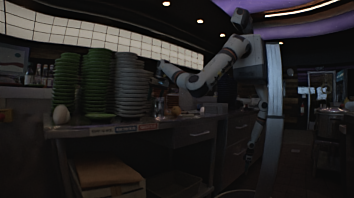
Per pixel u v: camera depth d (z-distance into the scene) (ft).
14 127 2.403
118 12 9.848
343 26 8.200
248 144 3.812
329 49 13.375
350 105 6.041
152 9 11.135
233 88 6.311
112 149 4.196
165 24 13.058
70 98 2.507
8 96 2.317
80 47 9.986
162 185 4.157
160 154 5.421
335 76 13.025
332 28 8.437
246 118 5.445
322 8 7.822
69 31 9.229
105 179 1.802
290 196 4.108
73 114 3.011
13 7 6.777
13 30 6.771
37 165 2.672
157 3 10.275
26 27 7.131
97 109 2.777
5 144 2.317
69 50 9.574
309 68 15.118
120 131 2.187
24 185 2.496
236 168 5.076
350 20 7.647
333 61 13.159
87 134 1.850
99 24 10.892
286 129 17.057
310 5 7.201
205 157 4.786
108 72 2.991
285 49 17.010
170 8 11.021
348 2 6.907
